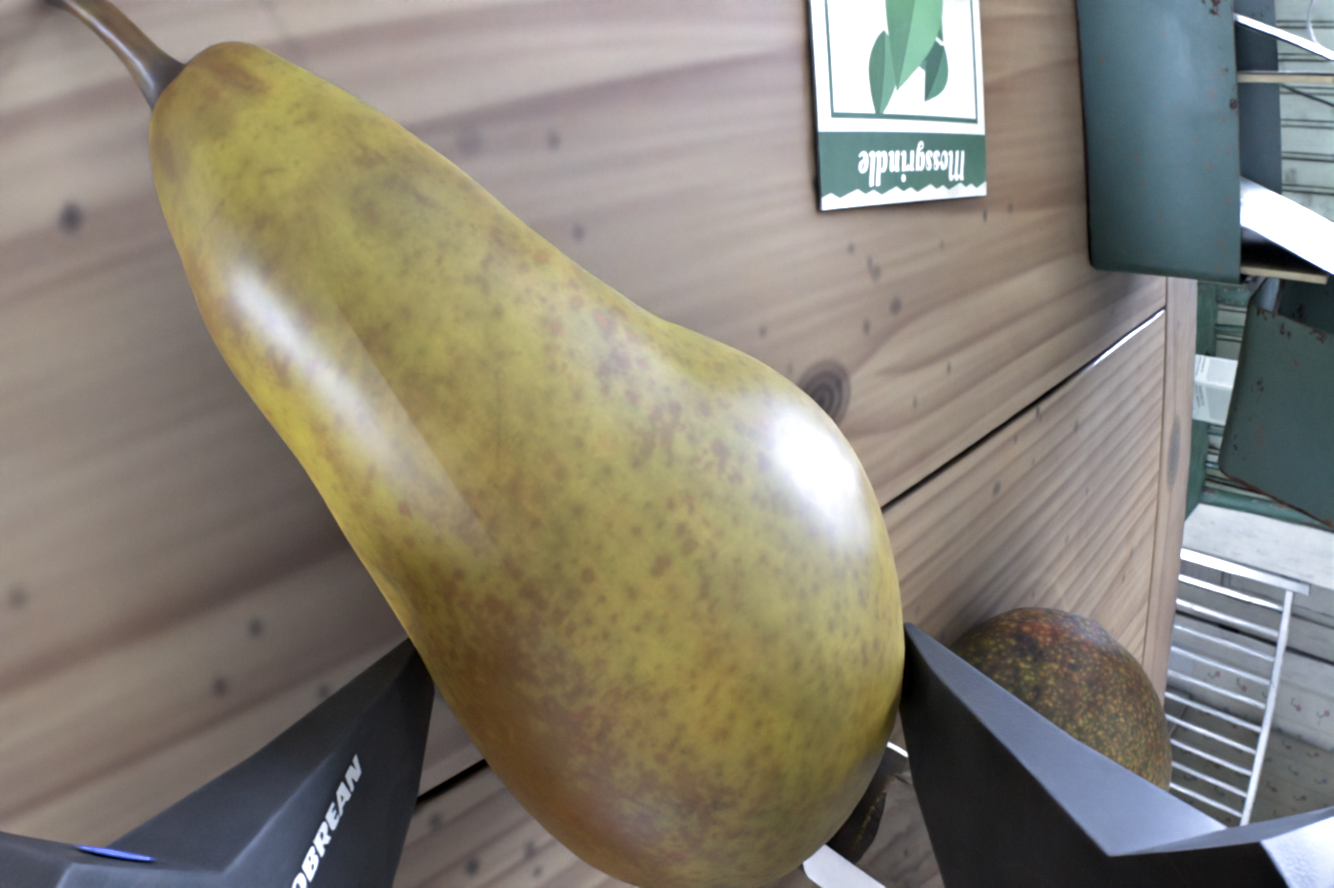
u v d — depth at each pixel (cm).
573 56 14.3
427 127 12.8
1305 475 23.8
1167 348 38.0
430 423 8.4
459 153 13.2
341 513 9.1
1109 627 37.3
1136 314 34.1
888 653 10.5
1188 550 172.9
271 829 7.6
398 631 13.7
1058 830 7.7
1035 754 8.6
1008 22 23.7
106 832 10.7
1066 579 32.3
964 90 22.0
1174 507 42.6
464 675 9.4
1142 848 6.8
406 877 14.4
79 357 9.8
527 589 8.7
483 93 13.3
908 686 11.8
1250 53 28.8
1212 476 160.6
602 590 8.8
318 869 8.5
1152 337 36.0
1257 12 27.9
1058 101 26.5
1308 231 24.8
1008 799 8.7
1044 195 26.5
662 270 16.3
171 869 6.1
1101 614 36.1
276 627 12.3
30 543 9.6
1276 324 23.5
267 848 7.5
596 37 14.5
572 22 14.2
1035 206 26.1
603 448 8.9
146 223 10.2
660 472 9.1
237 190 7.9
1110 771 8.1
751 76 17.1
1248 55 28.9
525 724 9.3
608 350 9.3
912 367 22.4
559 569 8.7
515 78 13.6
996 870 9.0
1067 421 30.0
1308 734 252.1
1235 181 23.6
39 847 5.2
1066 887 7.5
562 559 8.7
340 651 13.1
